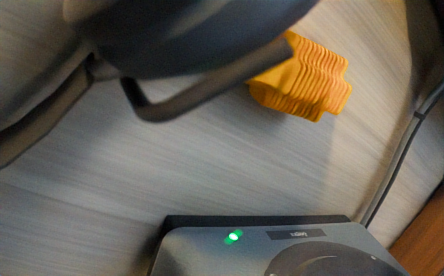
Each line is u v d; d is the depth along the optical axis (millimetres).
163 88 152
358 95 215
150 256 207
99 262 190
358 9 176
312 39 174
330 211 276
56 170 146
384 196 283
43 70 119
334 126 220
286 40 72
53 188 150
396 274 215
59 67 122
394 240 391
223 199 209
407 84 234
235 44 73
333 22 174
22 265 162
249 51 82
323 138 222
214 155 187
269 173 216
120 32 71
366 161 261
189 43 71
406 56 217
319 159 232
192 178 189
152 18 67
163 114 83
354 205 290
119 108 146
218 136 182
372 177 279
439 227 348
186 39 70
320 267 193
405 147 259
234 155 194
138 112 89
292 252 194
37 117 102
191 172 186
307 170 232
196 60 76
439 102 271
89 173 156
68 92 96
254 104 181
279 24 74
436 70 244
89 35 74
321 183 248
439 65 242
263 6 67
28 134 98
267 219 233
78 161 150
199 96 80
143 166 169
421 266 349
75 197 159
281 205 240
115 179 165
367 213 288
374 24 188
